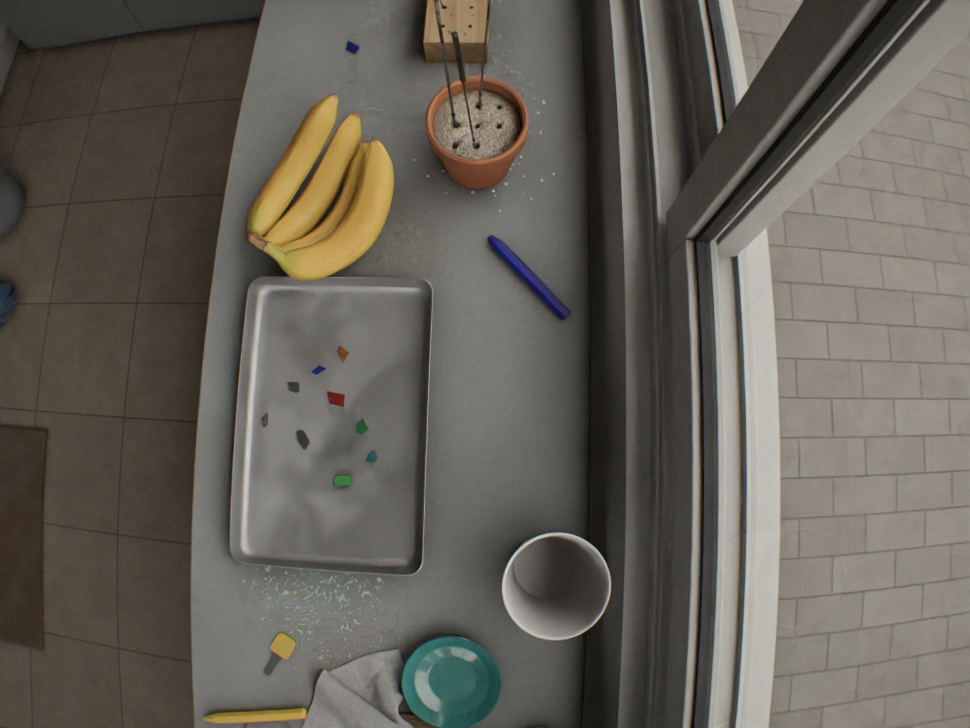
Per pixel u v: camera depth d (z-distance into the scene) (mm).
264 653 629
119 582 1449
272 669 625
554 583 642
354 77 751
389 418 676
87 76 1718
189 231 1619
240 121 740
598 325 757
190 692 1403
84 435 1517
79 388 1539
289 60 757
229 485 662
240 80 1705
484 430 676
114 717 1380
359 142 682
